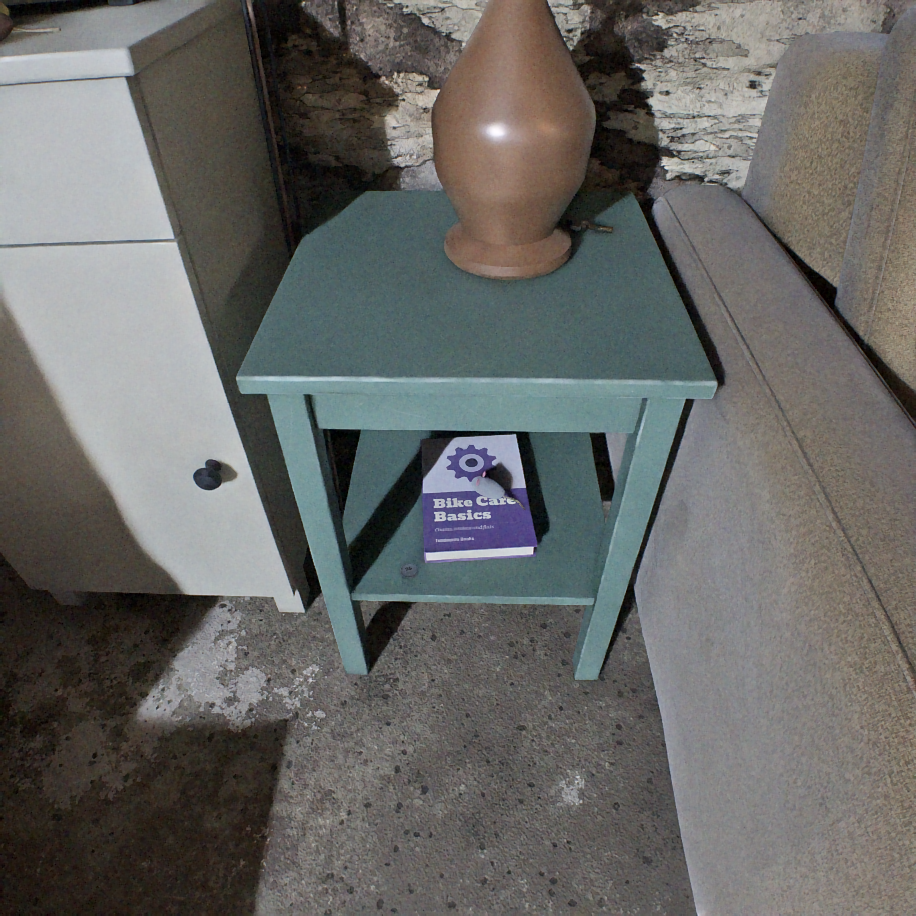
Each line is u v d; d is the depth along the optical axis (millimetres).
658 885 755
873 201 582
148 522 853
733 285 624
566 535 881
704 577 616
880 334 614
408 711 923
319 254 712
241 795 839
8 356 661
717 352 598
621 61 803
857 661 369
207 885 760
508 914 737
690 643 642
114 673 968
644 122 837
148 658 986
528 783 847
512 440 986
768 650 468
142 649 998
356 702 934
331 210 799
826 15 732
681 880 758
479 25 548
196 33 560
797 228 735
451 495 905
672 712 695
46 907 738
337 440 1262
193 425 725
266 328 604
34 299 611
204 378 677
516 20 527
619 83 821
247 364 562
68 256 578
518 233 637
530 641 1002
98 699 937
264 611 1048
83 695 941
